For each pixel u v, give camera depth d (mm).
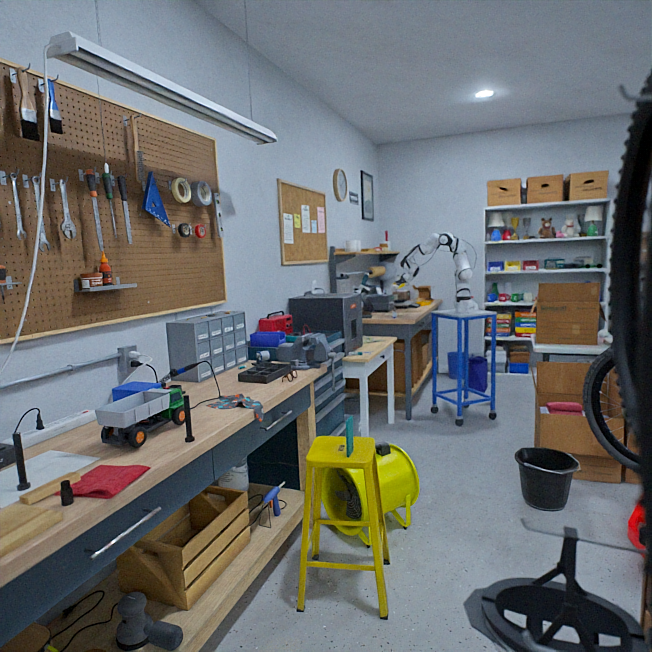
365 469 1878
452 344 5726
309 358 2416
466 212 5441
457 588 2065
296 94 3564
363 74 3482
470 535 2449
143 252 2069
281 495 2509
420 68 3412
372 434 3897
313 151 3887
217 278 2597
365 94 3917
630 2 2588
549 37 2987
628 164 736
